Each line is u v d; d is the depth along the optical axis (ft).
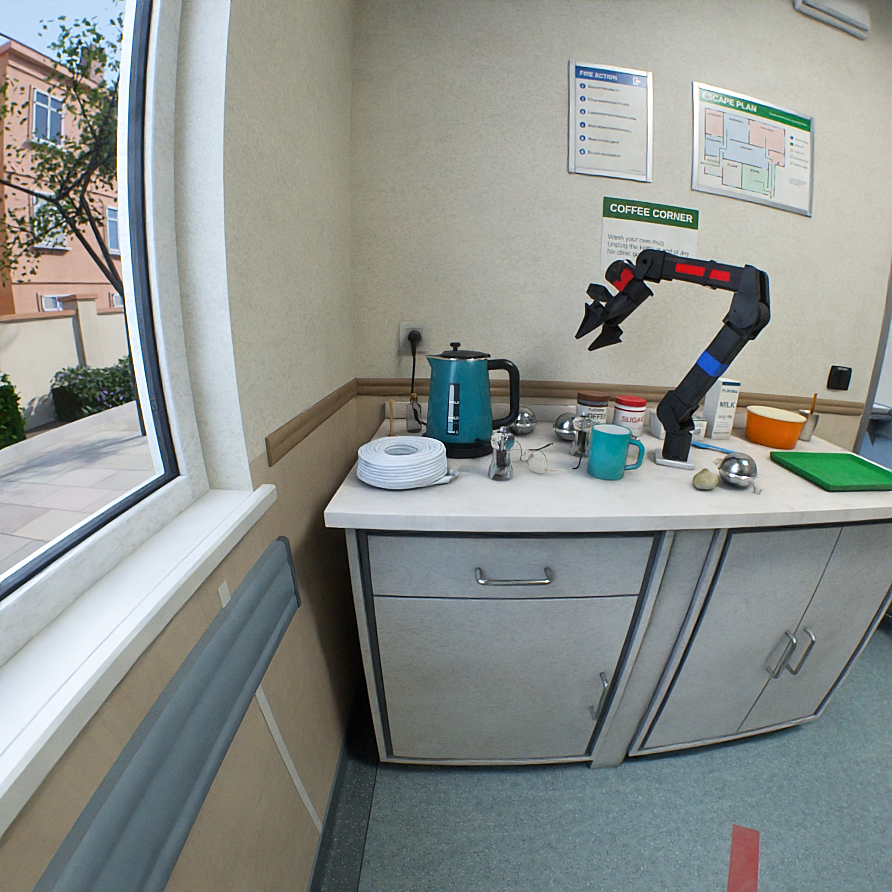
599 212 3.219
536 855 2.471
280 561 1.996
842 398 3.715
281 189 1.906
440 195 3.208
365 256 3.399
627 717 2.893
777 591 2.410
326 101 2.348
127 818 0.752
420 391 3.798
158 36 1.020
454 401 2.754
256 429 1.875
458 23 2.637
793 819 2.343
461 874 2.346
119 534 1.232
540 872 2.337
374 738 3.540
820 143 2.794
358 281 3.476
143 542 1.359
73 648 0.827
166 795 0.928
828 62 2.457
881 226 3.015
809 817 2.313
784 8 2.305
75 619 0.928
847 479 2.445
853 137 2.717
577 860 2.402
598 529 2.066
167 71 1.133
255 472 1.872
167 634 1.165
